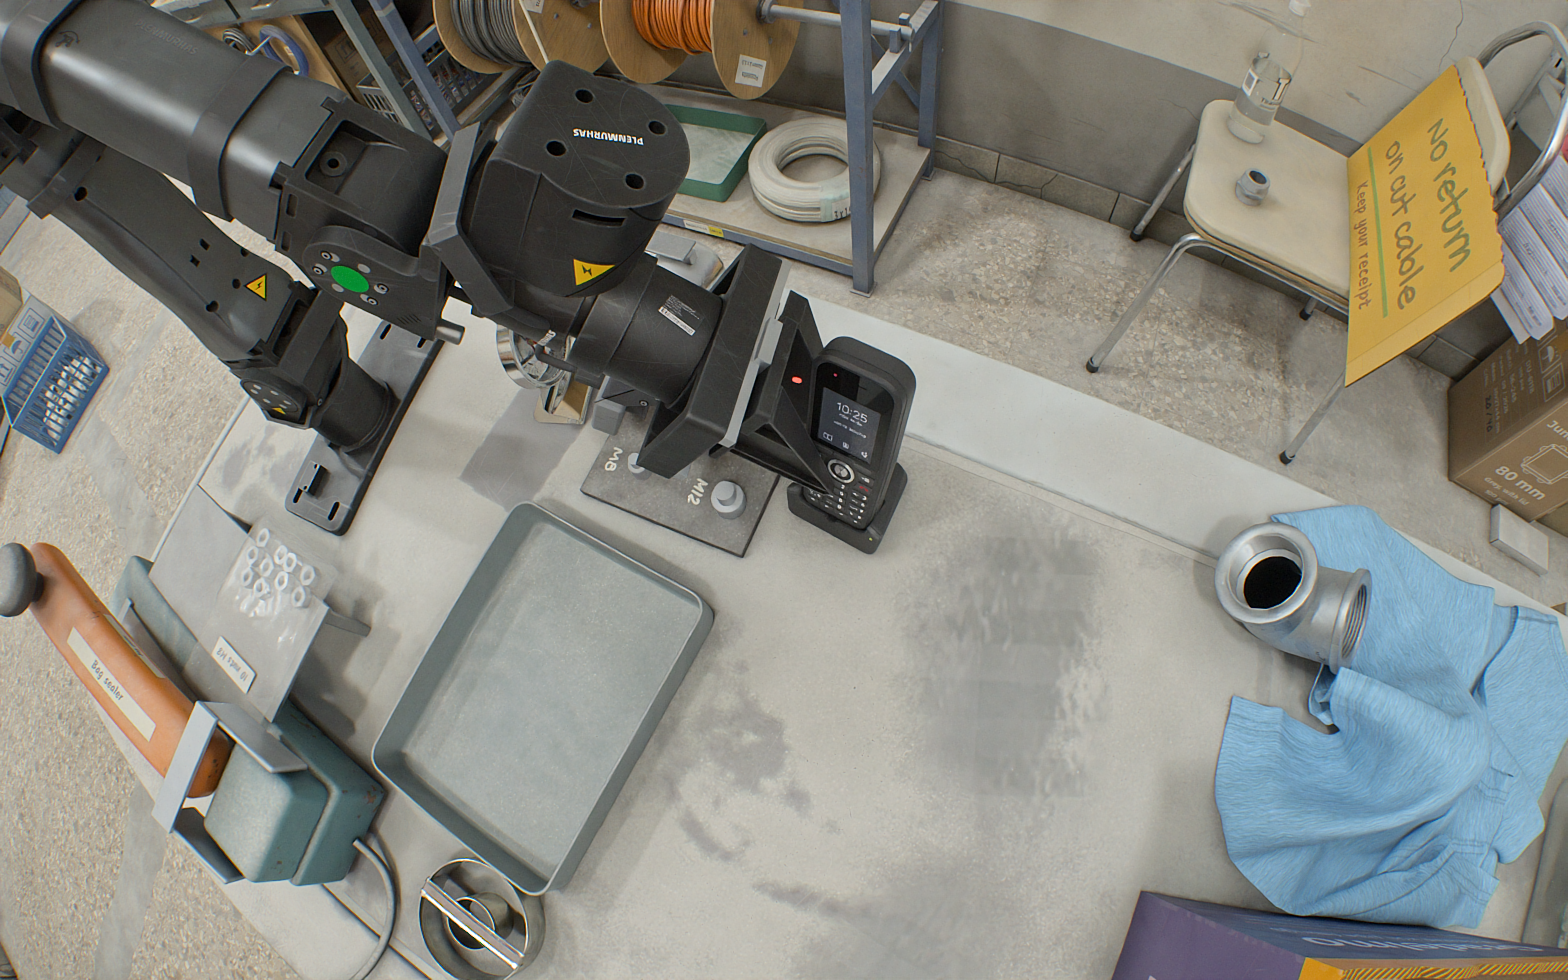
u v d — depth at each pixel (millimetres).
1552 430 837
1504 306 665
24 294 1555
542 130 197
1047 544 399
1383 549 340
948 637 382
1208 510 388
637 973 316
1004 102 1359
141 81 159
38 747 1170
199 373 1652
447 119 1535
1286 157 951
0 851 1019
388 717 359
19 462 1665
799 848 341
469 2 1177
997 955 303
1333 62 868
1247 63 977
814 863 337
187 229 277
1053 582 388
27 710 1223
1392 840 278
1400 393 1234
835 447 355
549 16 1217
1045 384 437
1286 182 926
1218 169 945
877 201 1453
